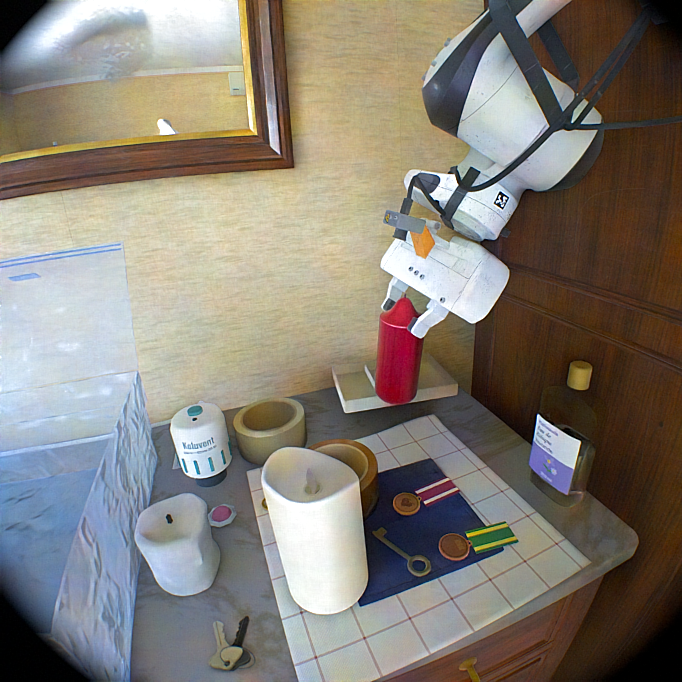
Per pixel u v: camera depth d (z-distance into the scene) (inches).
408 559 14.72
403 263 19.74
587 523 15.62
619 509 19.73
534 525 15.87
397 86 23.82
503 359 28.19
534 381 25.36
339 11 21.28
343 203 25.21
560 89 12.40
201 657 11.43
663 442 16.89
